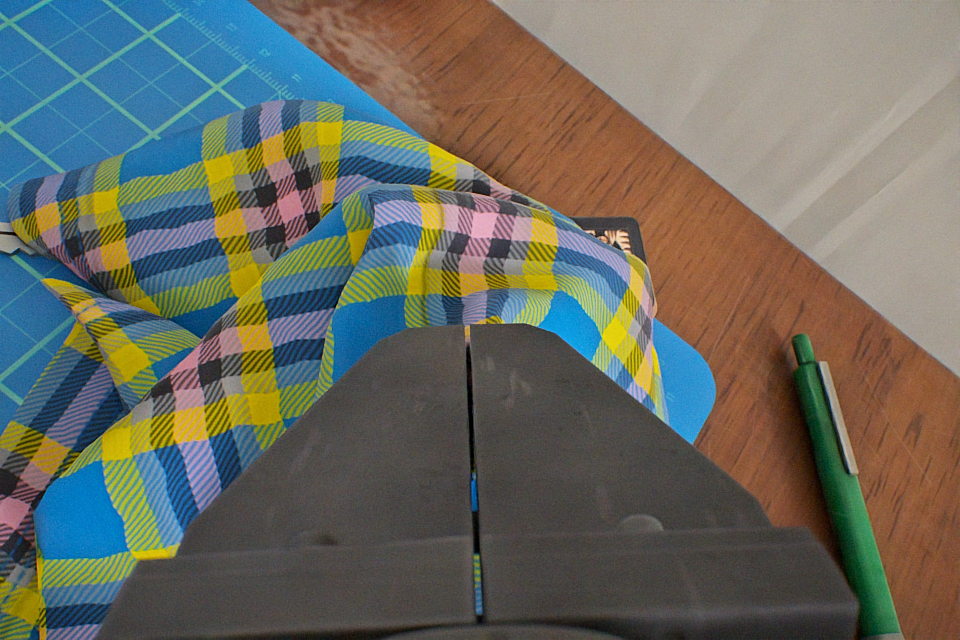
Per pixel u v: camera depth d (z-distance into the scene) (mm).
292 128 207
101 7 256
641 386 208
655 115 326
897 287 316
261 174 208
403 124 274
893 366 301
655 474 113
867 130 283
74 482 173
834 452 263
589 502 107
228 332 182
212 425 176
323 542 92
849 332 301
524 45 311
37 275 216
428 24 300
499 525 103
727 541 89
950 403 302
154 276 201
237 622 80
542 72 308
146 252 202
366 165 199
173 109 249
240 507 109
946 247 294
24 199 212
